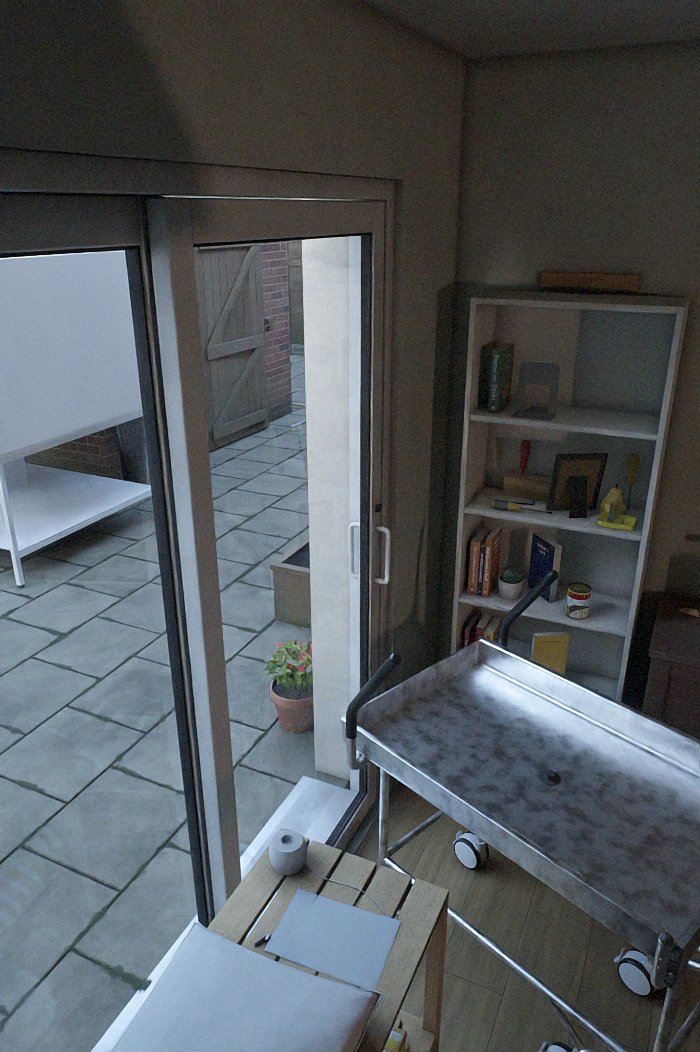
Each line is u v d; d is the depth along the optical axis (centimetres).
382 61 182.0
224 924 134.1
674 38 204.6
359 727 196.7
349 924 133.9
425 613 289.0
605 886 161.3
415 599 274.8
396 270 213.8
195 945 122.5
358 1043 111.0
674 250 226.5
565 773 193.6
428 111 212.4
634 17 182.1
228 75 130.5
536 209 238.9
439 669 227.5
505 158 237.6
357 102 174.0
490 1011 207.5
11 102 93.5
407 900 138.6
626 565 263.5
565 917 235.0
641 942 145.7
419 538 267.5
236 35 130.7
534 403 256.2
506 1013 207.0
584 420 235.4
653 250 228.9
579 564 270.8
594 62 218.7
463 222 249.7
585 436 254.1
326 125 163.1
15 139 94.8
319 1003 113.4
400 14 178.7
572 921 233.6
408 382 232.7
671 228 224.9
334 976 124.9
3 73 91.8
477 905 239.1
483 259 251.1
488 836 170.6
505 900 240.8
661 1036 159.6
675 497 251.2
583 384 248.6
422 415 249.3
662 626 241.2
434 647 308.3
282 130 148.2
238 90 133.7
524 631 289.7
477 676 233.9
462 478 251.0
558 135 229.1
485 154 239.7
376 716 212.3
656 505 254.8
